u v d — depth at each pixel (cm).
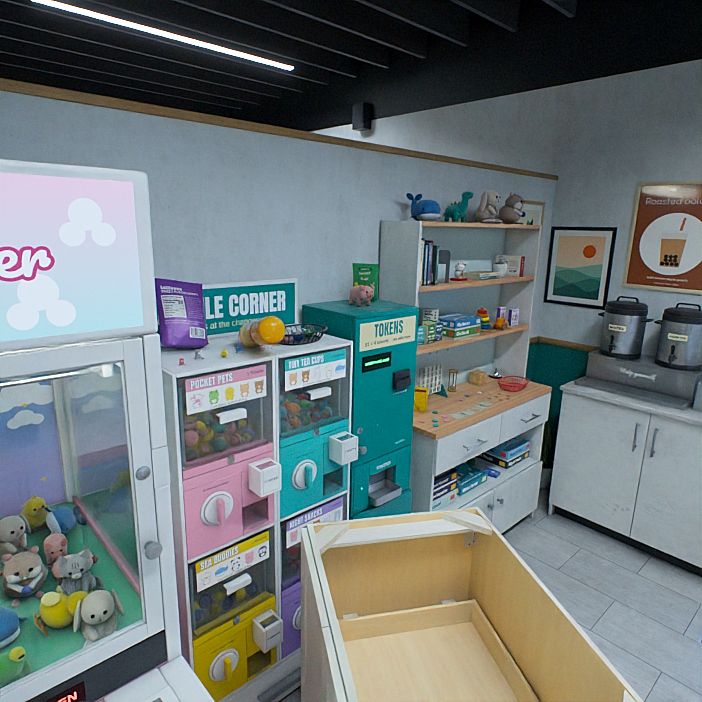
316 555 151.0
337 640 120.4
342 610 176.2
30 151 144.6
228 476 160.4
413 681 156.0
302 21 376.7
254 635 179.2
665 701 204.0
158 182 170.2
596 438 302.9
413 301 235.0
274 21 361.6
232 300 187.6
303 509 185.7
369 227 239.8
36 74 492.0
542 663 140.6
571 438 314.4
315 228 218.3
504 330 294.7
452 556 180.9
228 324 188.4
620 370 309.9
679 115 293.5
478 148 391.4
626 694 108.7
